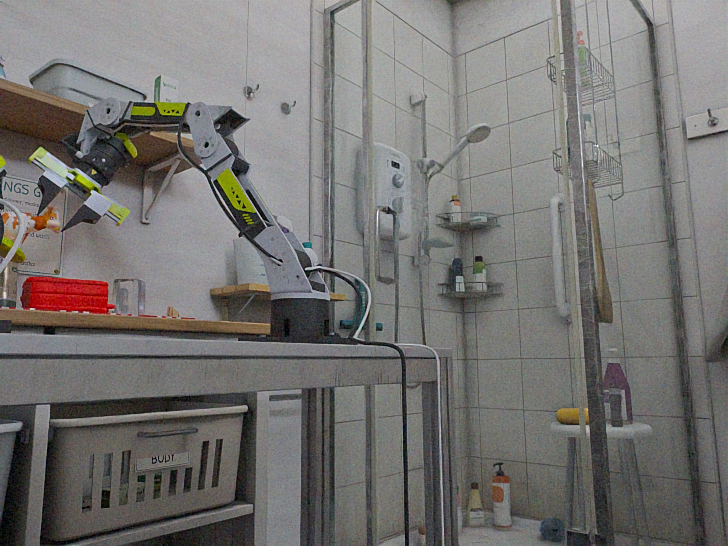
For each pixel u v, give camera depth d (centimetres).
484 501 241.5
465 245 262.1
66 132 127.0
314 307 88.5
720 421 191.1
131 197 145.8
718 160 200.5
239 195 95.8
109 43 145.9
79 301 100.4
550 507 223.3
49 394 45.3
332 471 182.5
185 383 55.5
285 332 94.3
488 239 254.8
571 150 141.9
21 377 43.8
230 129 105.7
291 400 178.1
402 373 79.9
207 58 168.5
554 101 242.1
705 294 198.3
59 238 131.1
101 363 48.9
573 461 188.0
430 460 94.9
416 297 232.7
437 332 241.3
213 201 164.5
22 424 90.8
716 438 191.3
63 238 131.8
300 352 68.6
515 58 256.6
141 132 113.5
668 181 206.7
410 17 254.6
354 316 184.3
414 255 235.0
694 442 192.3
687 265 202.2
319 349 71.4
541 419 229.7
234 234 168.8
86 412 127.5
